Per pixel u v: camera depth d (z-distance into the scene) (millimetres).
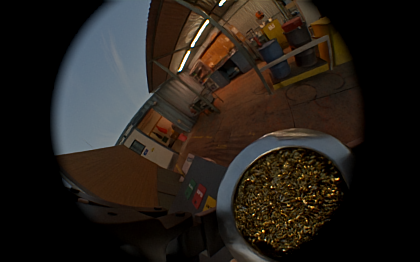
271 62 788
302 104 615
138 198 361
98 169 265
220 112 2355
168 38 1253
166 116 3086
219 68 3162
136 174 671
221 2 786
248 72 2477
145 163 1161
